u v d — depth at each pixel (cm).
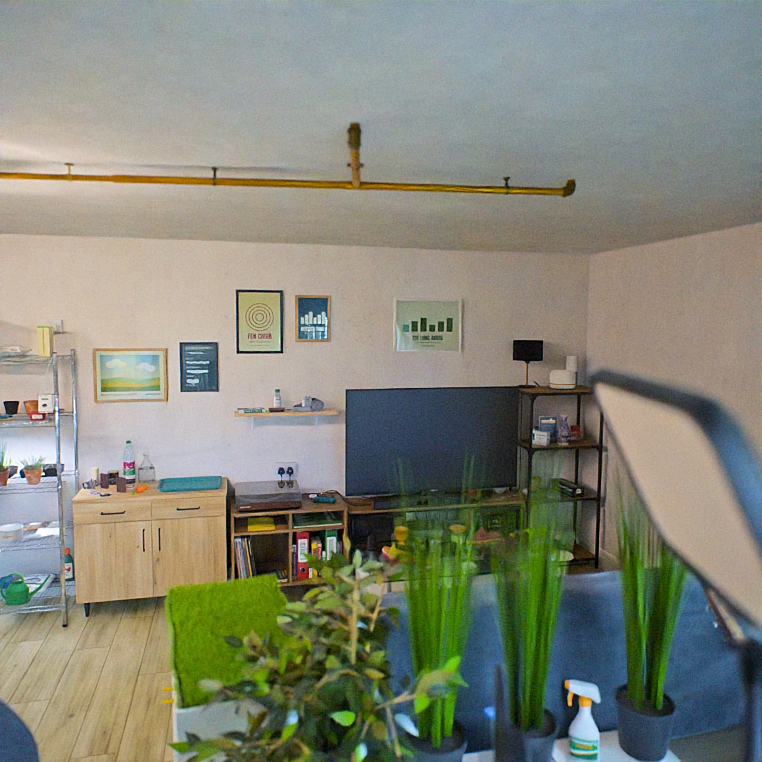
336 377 452.8
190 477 424.5
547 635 169.4
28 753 118.9
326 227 360.5
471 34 118.6
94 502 381.8
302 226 357.4
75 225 359.3
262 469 446.0
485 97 151.5
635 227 352.9
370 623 173.4
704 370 373.8
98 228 370.4
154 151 201.7
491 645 201.3
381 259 453.1
